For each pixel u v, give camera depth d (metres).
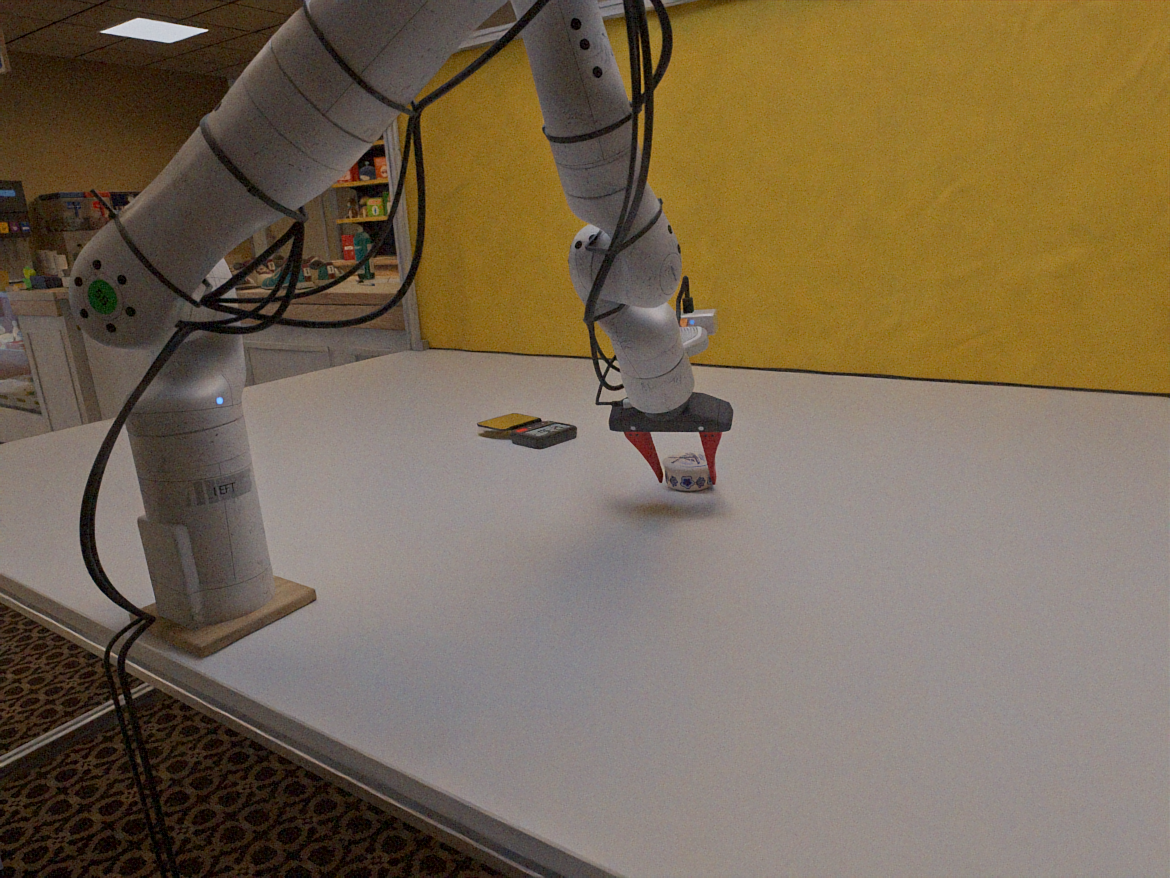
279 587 0.725
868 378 1.528
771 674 0.570
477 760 0.495
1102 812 0.423
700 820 0.435
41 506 1.028
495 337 2.058
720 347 1.708
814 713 0.523
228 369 0.648
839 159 1.468
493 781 0.475
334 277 2.750
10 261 5.983
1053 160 1.283
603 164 0.598
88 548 0.529
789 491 0.939
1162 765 0.455
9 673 2.113
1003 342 1.400
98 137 6.814
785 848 0.413
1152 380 1.286
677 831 0.428
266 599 0.694
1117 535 0.767
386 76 0.501
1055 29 1.235
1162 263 1.237
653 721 0.524
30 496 1.073
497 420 1.273
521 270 1.941
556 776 0.477
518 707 0.547
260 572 0.685
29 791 1.643
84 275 0.569
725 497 0.930
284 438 1.311
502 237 1.955
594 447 1.163
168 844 0.672
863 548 0.771
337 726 0.536
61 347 3.611
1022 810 0.428
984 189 1.351
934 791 0.446
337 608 0.706
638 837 0.426
